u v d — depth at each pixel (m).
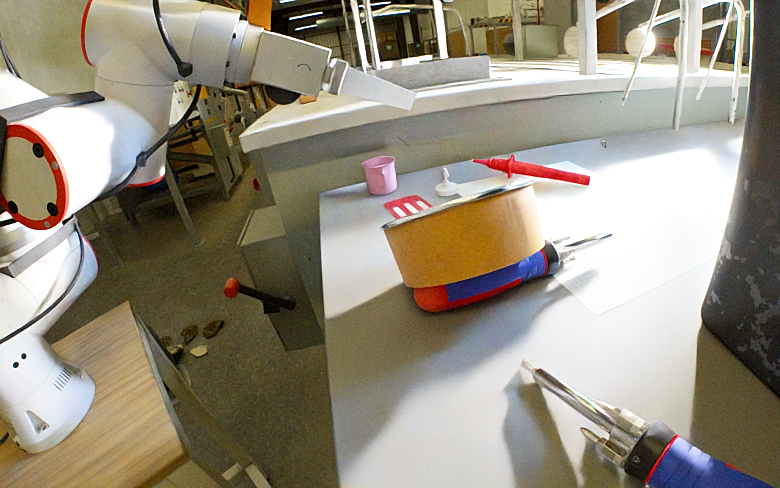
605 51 2.966
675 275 0.247
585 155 0.532
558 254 0.265
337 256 0.361
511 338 0.228
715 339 0.183
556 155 0.548
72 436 0.300
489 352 0.221
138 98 0.248
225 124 3.296
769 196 0.129
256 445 1.037
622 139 0.593
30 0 2.452
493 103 0.549
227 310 1.754
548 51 1.564
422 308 0.253
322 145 0.546
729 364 0.164
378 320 0.266
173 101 2.119
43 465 0.258
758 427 0.124
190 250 2.512
